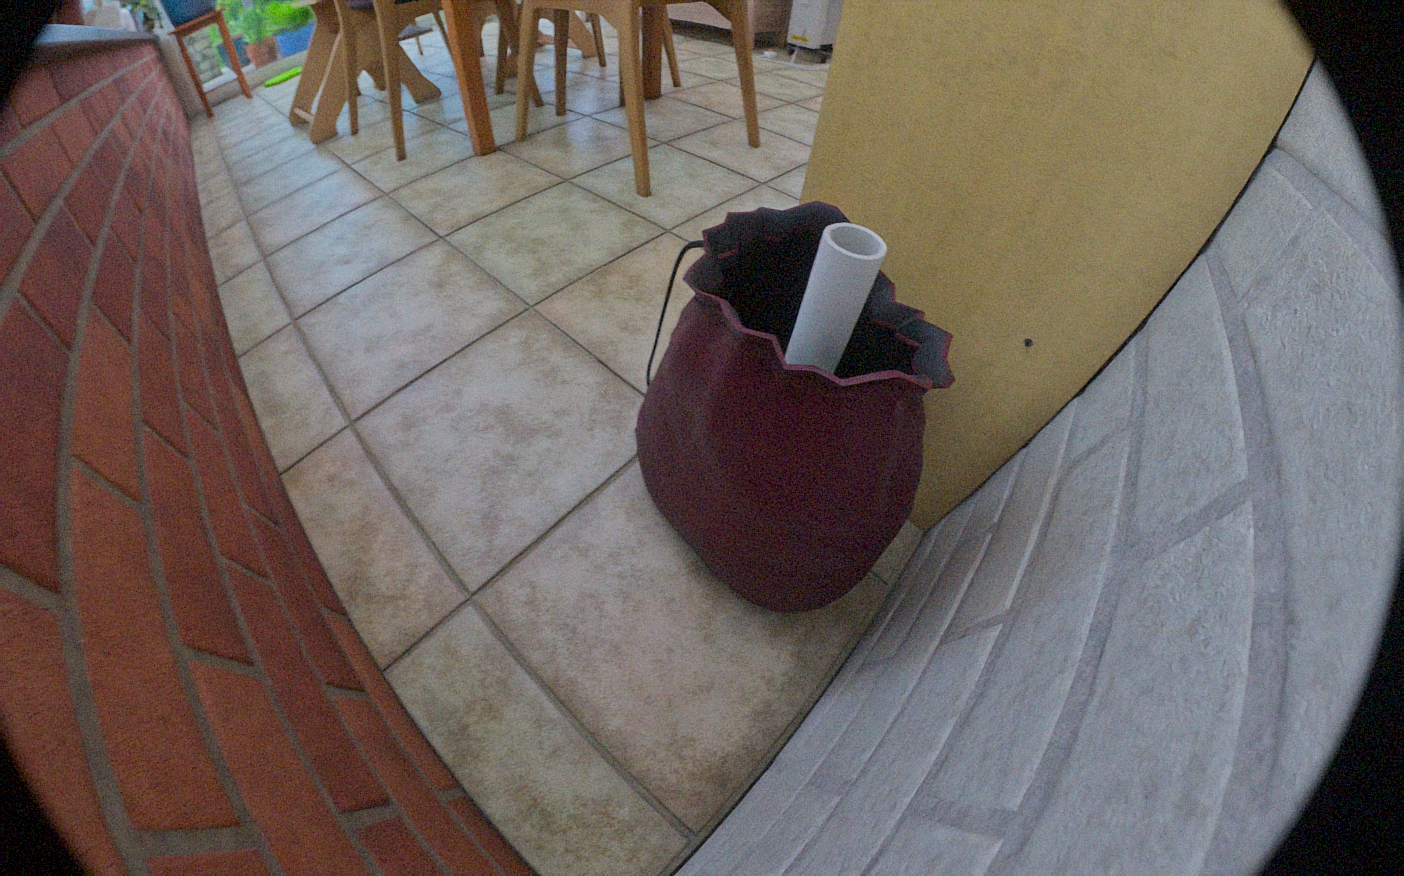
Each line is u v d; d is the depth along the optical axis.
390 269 0.805
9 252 0.132
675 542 0.518
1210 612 0.083
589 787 0.366
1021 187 0.256
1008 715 0.147
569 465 0.571
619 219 0.914
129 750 0.096
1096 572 0.156
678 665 0.439
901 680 0.276
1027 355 0.322
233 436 0.450
